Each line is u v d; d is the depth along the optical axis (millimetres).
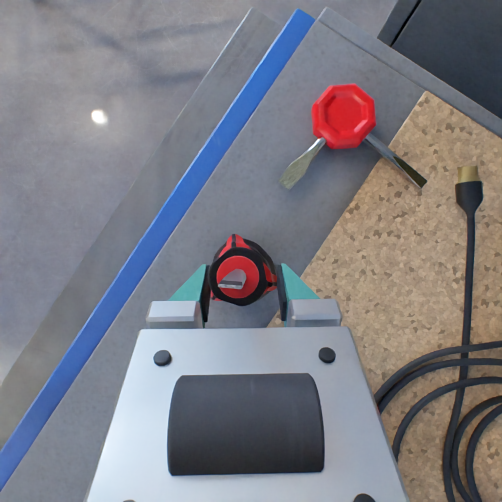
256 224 221
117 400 106
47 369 240
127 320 223
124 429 98
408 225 216
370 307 216
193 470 87
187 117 239
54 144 1051
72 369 236
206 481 87
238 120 235
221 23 1044
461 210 216
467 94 352
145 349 121
